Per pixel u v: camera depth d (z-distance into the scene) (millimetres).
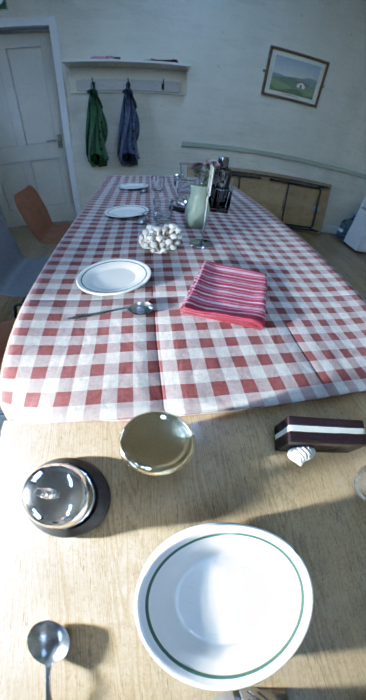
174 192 1201
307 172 2343
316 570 214
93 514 234
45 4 861
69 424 327
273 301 563
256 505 274
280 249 771
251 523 257
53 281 533
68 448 302
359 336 503
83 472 256
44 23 952
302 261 721
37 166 1969
